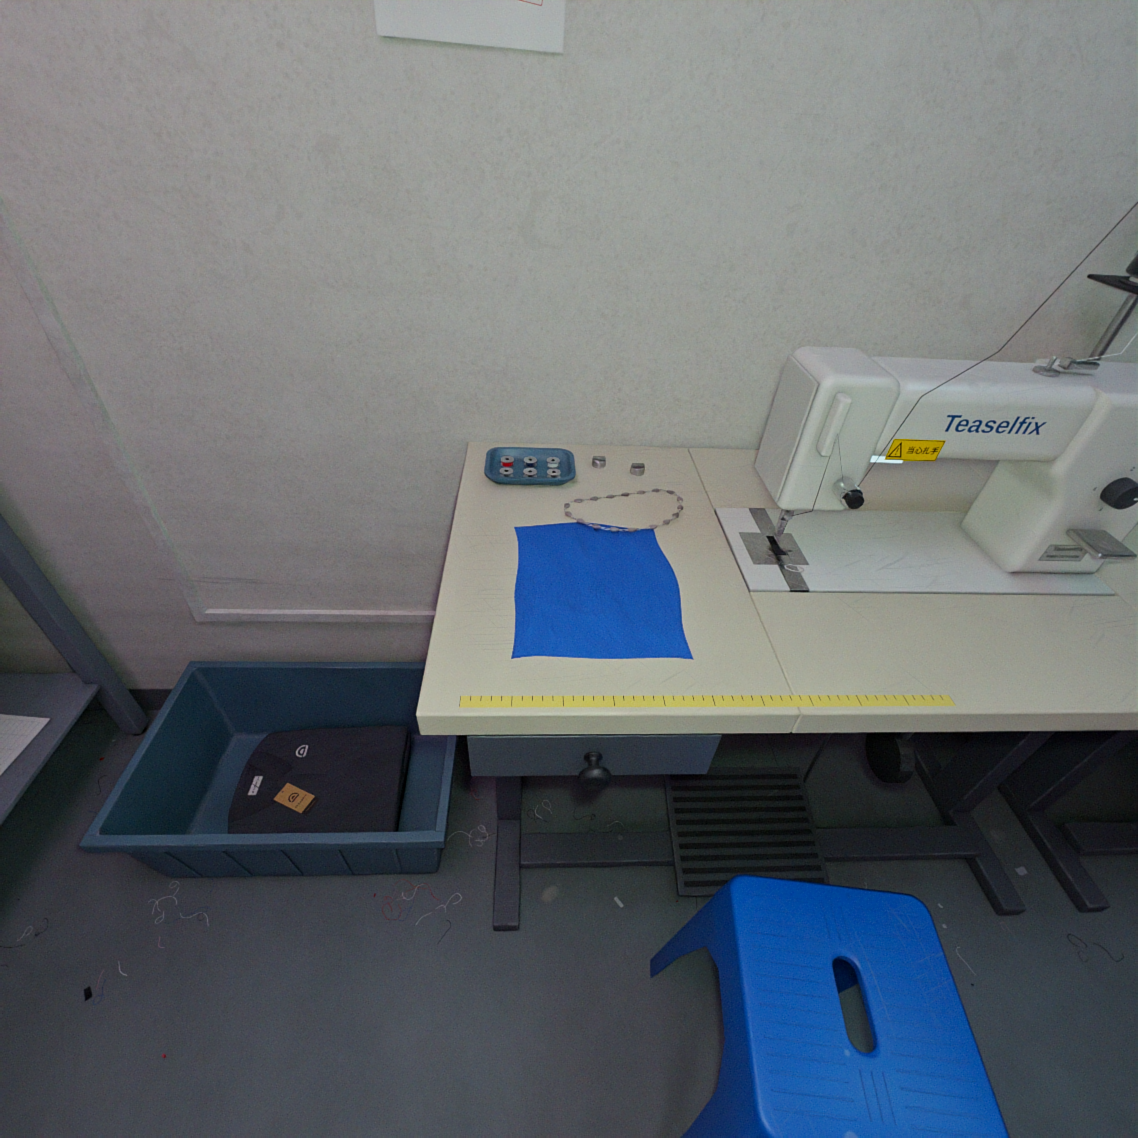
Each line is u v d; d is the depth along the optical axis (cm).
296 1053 91.3
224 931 103.9
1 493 98.5
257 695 127.4
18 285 77.5
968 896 115.3
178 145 68.4
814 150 71.2
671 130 69.4
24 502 99.9
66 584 112.5
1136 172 74.0
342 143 68.9
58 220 72.8
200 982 97.8
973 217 76.8
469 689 55.4
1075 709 57.3
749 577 70.6
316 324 82.5
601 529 76.9
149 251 75.5
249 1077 88.8
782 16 63.1
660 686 56.9
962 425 60.3
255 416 91.3
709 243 77.7
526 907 109.7
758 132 69.8
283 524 105.2
